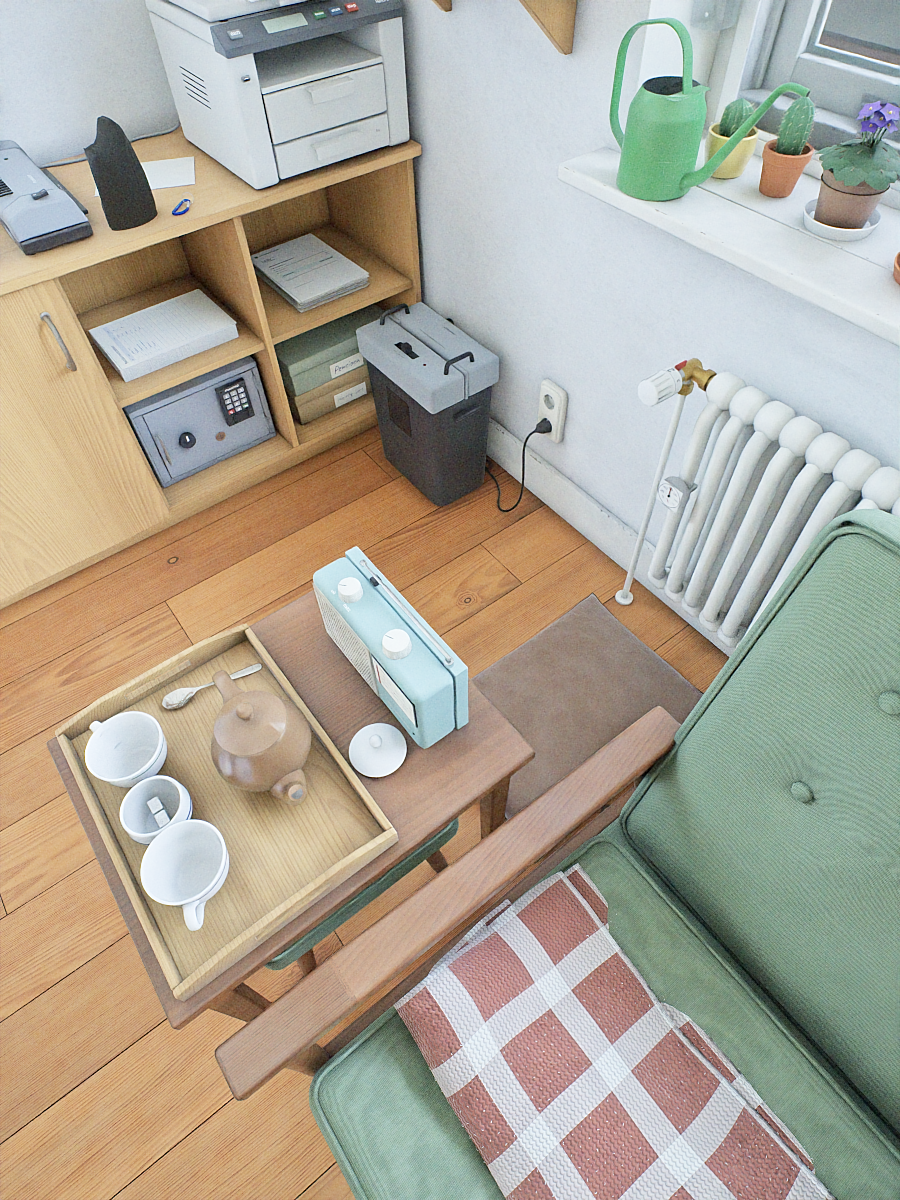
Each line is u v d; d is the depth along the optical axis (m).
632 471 1.621
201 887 0.773
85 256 1.339
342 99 1.459
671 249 1.234
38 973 1.277
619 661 1.532
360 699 0.925
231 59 1.296
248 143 1.405
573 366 1.602
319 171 1.541
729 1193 0.715
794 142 1.040
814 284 0.948
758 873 0.864
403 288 1.898
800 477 1.106
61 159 1.611
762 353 1.192
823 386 1.133
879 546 0.661
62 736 0.873
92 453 1.614
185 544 1.904
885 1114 0.835
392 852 0.804
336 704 0.921
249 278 1.600
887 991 0.776
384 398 1.859
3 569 1.661
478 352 1.697
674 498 1.313
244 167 1.463
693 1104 0.771
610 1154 0.730
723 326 1.228
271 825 0.820
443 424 1.723
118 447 1.644
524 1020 0.806
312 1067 0.854
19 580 1.706
